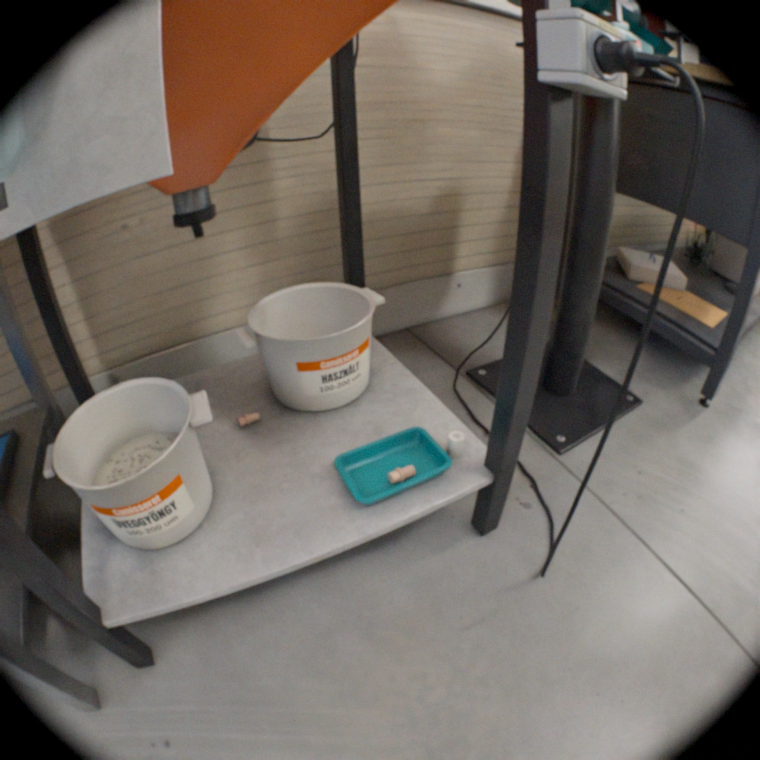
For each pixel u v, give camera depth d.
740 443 0.786
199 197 0.423
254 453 0.643
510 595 0.586
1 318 0.569
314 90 0.758
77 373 0.666
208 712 0.430
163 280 0.854
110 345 0.864
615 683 0.431
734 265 1.227
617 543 0.635
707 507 0.658
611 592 0.560
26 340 0.643
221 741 0.394
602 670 0.455
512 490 0.757
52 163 0.150
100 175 0.171
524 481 0.772
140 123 0.166
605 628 0.511
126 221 0.735
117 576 0.451
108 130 0.158
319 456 0.635
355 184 0.742
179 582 0.455
